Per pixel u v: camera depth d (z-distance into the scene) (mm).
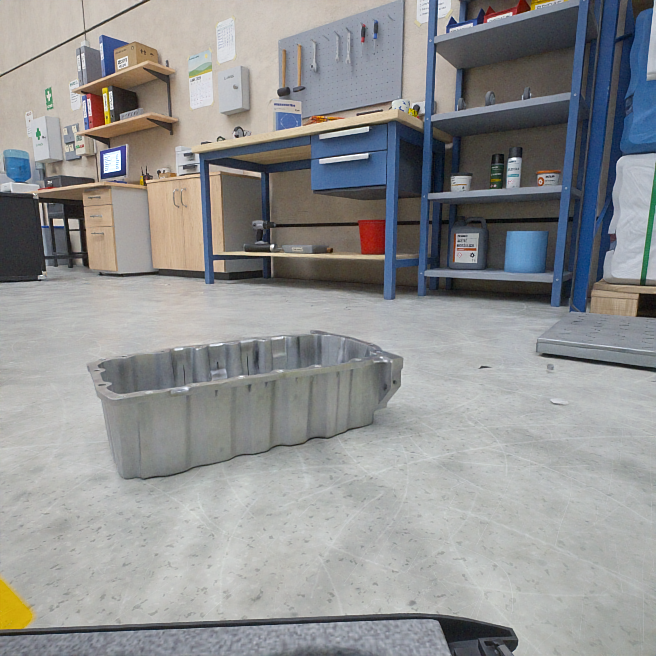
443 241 2813
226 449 621
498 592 394
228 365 805
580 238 1617
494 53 2352
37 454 646
